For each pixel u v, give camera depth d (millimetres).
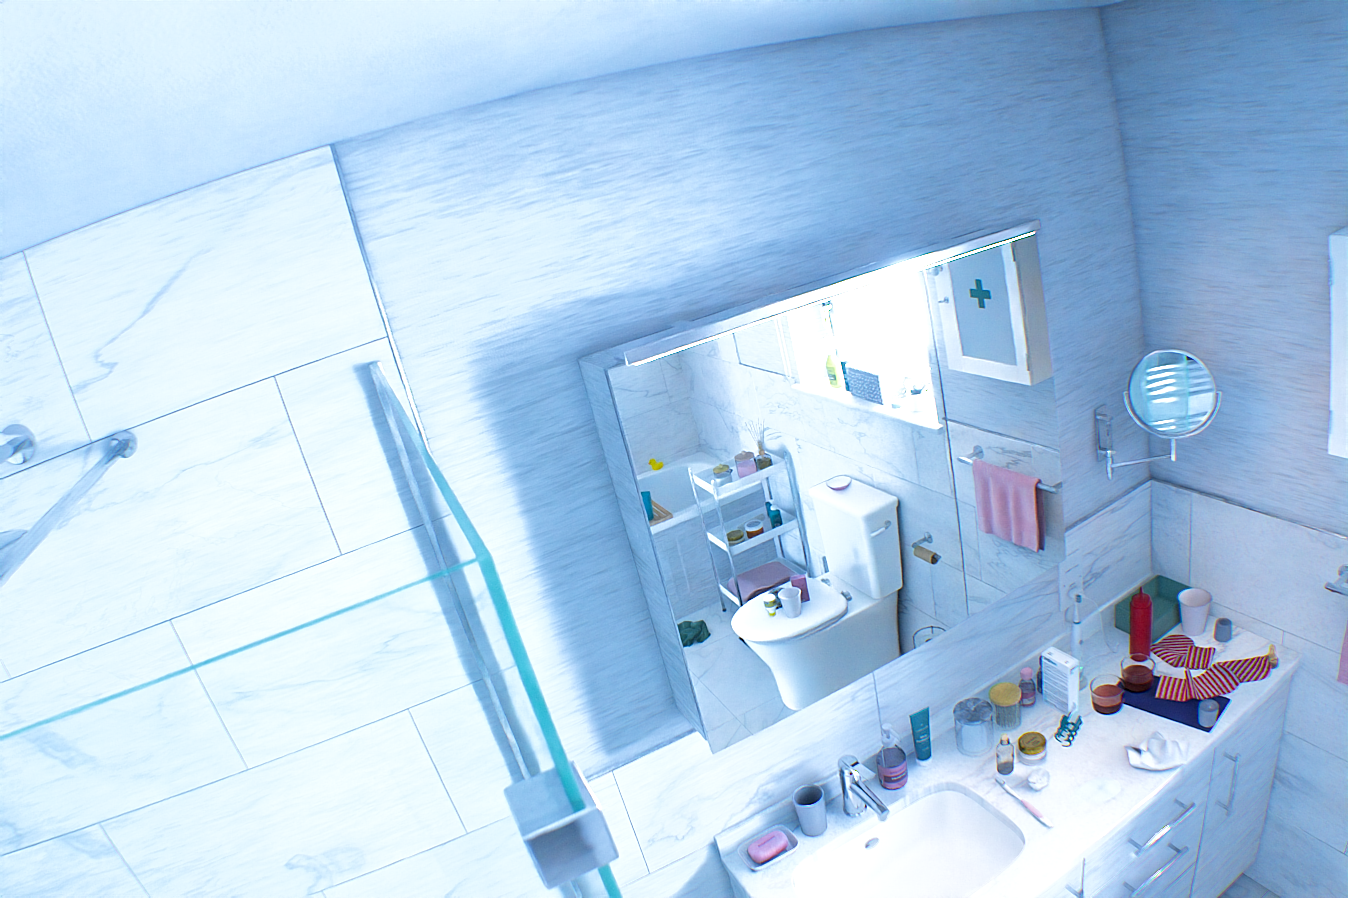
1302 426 1524
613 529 1442
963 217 1594
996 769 1681
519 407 1337
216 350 1134
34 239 954
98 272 1046
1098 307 1798
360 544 1272
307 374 1192
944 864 1662
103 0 334
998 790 1622
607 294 1353
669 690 1554
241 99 664
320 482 1230
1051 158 1658
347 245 1177
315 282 1170
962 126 1552
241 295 1133
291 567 1237
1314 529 1547
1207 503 1829
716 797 1642
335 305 1188
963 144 1561
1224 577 1833
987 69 1550
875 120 1475
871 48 1442
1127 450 1939
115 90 487
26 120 462
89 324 1055
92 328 1058
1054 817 1500
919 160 1528
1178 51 1499
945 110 1529
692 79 1330
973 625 1822
